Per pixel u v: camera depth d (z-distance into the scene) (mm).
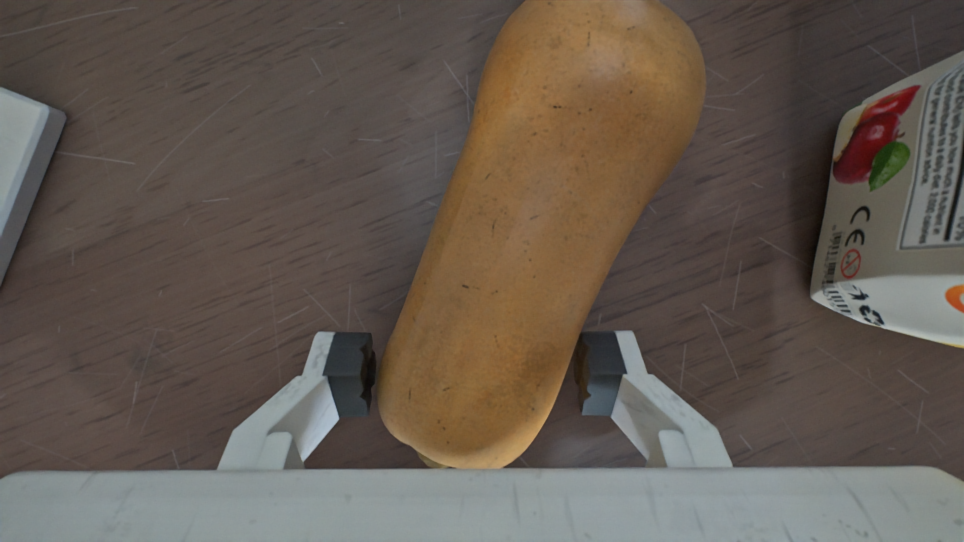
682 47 117
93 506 95
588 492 97
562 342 129
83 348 168
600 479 100
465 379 123
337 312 169
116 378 168
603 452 171
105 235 168
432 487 98
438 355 125
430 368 126
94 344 168
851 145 157
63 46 167
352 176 169
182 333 168
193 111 168
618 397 135
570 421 171
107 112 167
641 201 129
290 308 169
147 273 168
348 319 169
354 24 169
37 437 167
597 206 121
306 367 132
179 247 168
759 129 172
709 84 172
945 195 120
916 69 173
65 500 96
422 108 170
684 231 172
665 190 171
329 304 169
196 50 168
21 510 94
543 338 125
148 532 91
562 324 127
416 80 169
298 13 169
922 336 133
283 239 169
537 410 131
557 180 119
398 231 170
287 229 169
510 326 122
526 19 122
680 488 98
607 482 99
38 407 167
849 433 173
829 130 172
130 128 168
